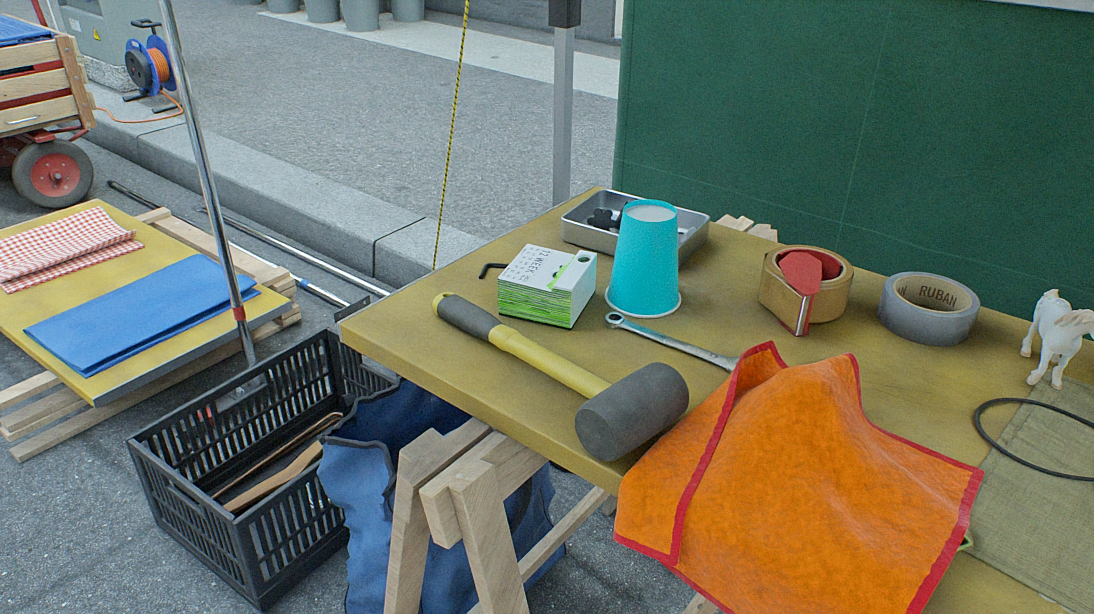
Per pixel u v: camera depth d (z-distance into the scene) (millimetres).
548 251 902
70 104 2668
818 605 566
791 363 799
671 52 1223
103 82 3690
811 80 1103
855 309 890
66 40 2575
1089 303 998
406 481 690
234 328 1830
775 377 693
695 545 622
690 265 975
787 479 630
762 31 1116
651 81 1270
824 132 1121
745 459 640
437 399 1382
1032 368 796
